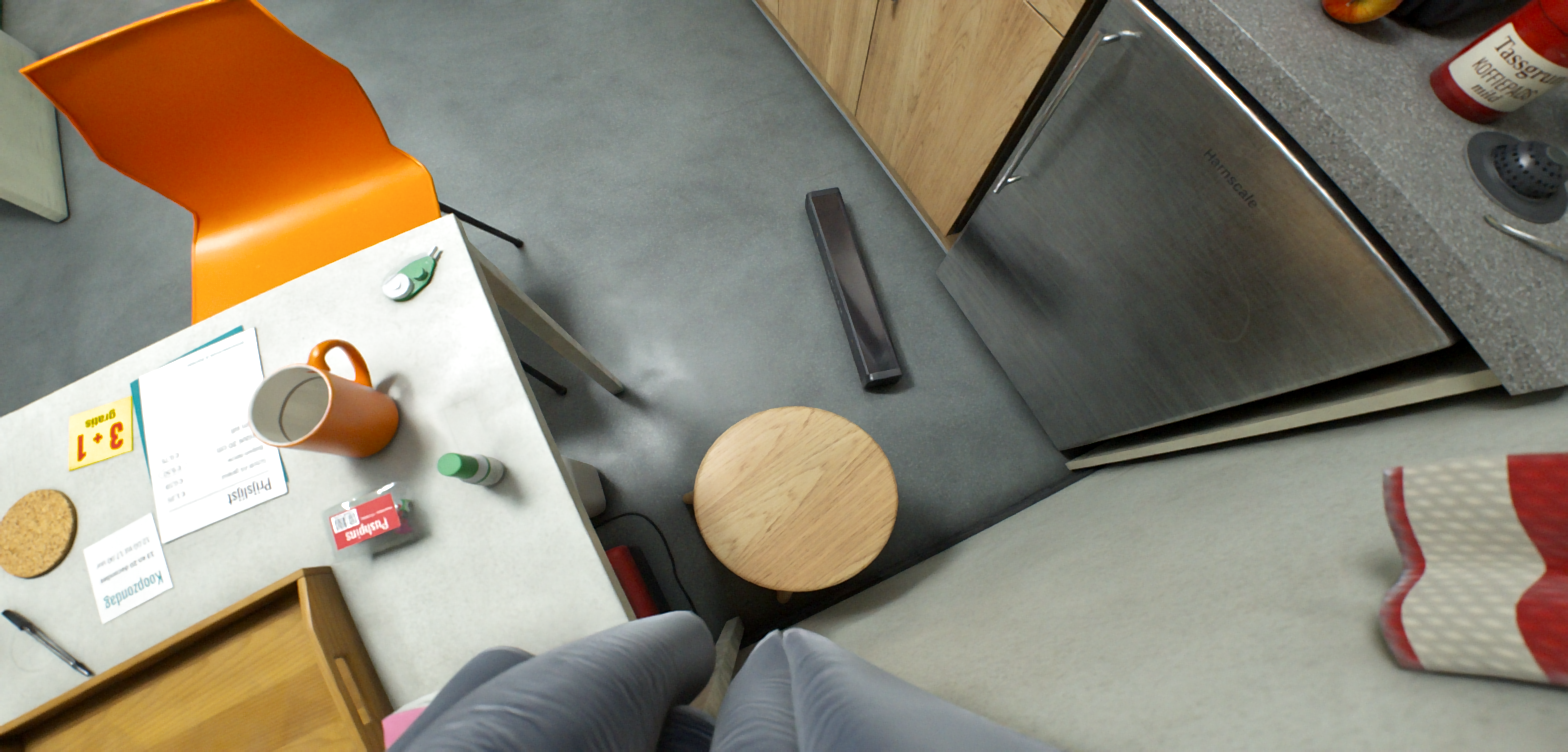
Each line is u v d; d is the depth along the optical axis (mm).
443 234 579
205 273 854
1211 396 757
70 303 1330
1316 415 638
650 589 1065
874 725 186
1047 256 940
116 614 452
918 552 1192
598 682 235
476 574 478
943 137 1069
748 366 1313
